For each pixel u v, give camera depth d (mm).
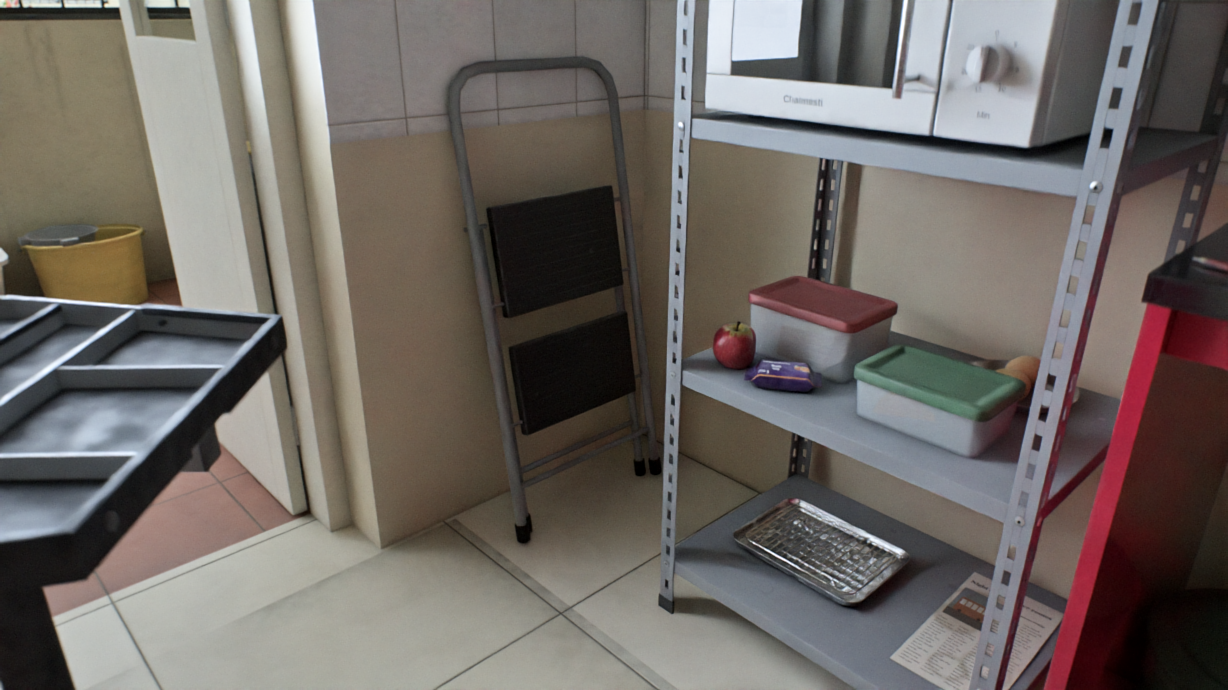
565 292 1718
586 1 1672
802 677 1399
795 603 1392
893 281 1533
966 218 1401
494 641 1472
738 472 1964
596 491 1925
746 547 1509
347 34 1359
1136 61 778
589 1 1677
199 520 1806
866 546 1508
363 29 1375
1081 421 1192
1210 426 989
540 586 1611
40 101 2904
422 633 1489
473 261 1575
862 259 1568
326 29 1334
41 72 2883
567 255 1712
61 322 898
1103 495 743
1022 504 993
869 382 1161
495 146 1626
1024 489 971
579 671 1407
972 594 1413
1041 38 840
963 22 891
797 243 1667
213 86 1479
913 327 1527
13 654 744
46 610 763
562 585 1614
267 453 1829
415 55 1452
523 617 1530
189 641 1466
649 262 1998
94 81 2997
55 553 507
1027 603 1393
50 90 2915
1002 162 894
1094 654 882
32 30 2833
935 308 1485
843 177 1552
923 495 1607
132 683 1376
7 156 2884
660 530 1784
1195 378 828
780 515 1627
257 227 1580
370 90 1413
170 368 754
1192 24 1103
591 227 1747
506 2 1546
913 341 1470
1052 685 829
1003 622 1037
